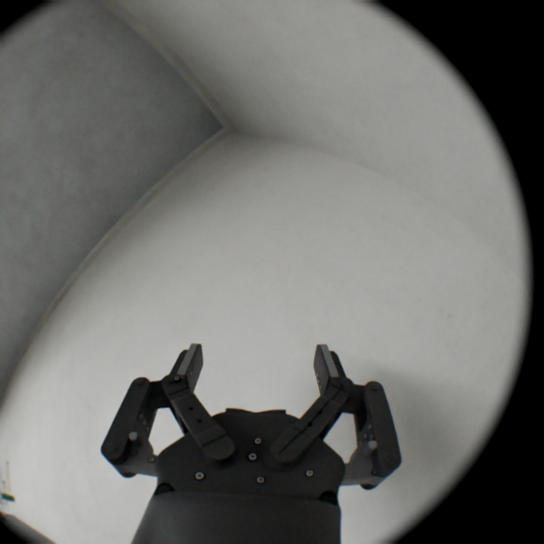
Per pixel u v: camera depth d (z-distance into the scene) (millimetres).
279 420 90
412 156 166
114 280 604
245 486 60
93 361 457
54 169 664
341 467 59
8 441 683
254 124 520
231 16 180
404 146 167
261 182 420
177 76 588
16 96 410
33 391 660
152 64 533
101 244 829
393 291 181
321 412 85
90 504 229
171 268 448
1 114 423
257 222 364
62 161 658
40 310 1031
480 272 111
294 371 209
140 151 741
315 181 330
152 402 121
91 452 305
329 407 85
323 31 116
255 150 516
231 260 354
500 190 60
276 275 287
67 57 401
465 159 90
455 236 146
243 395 227
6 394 1103
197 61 412
